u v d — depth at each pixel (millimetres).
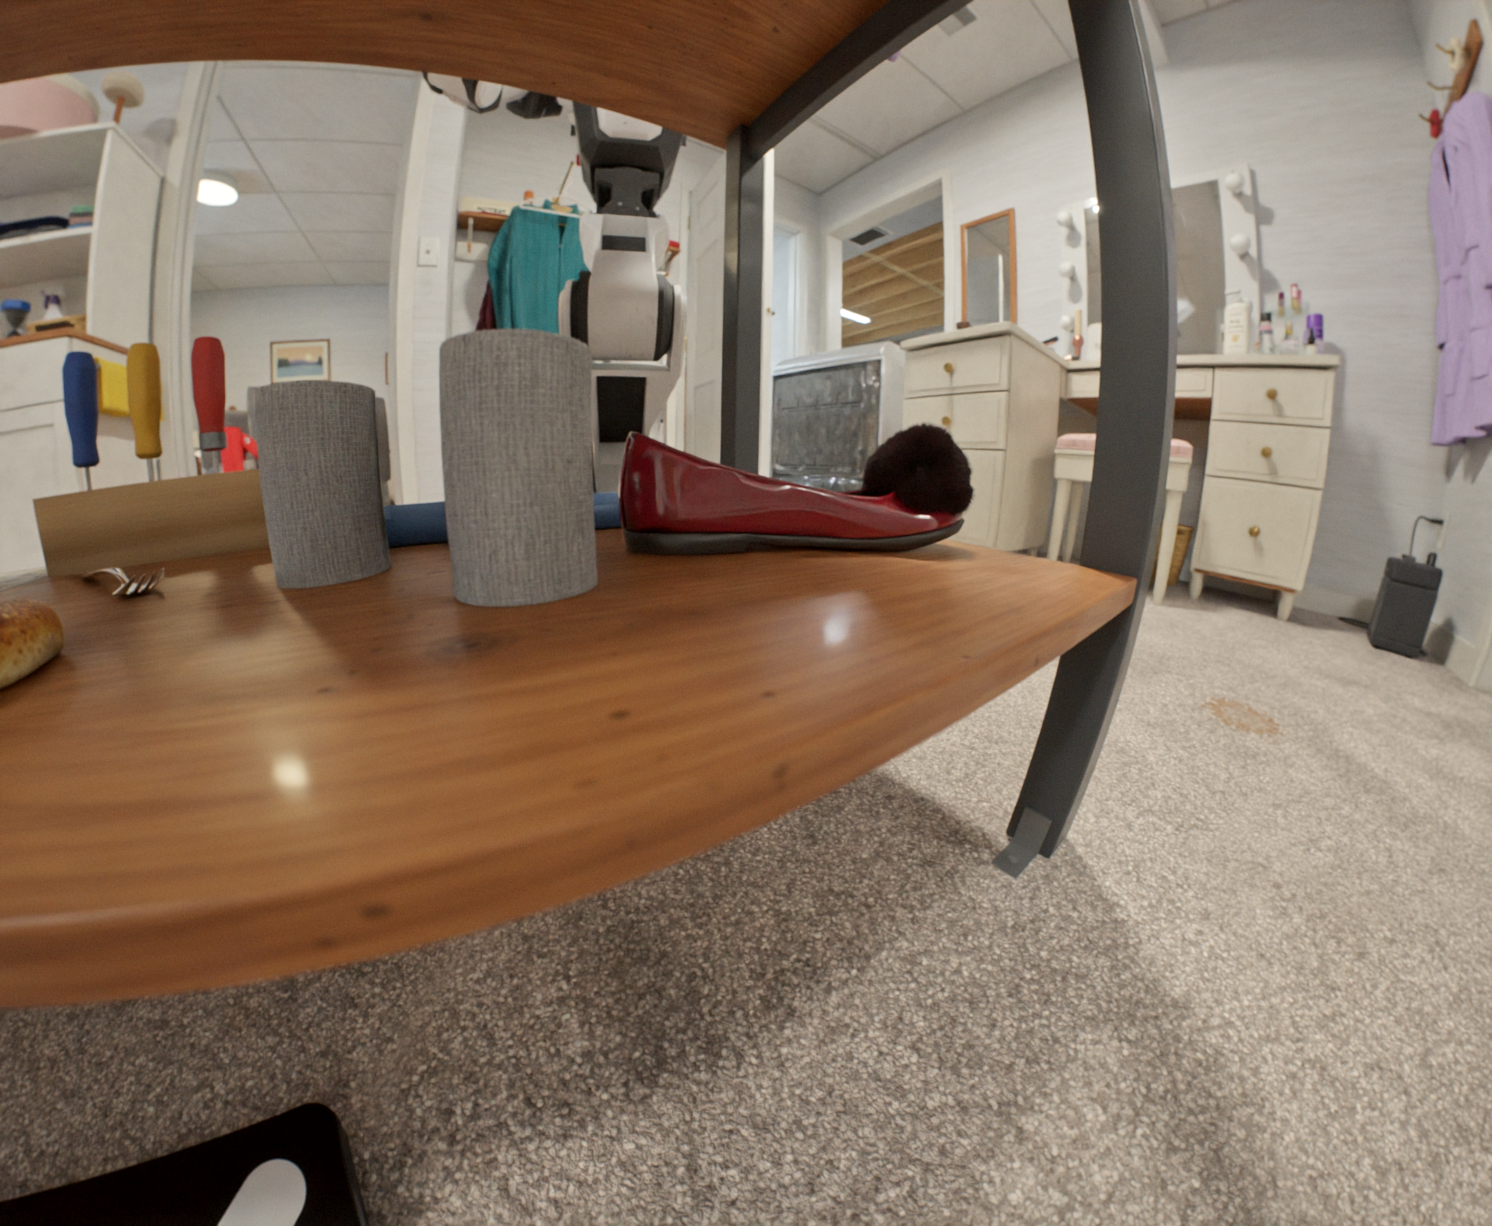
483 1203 93
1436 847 158
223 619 124
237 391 2953
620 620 145
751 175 522
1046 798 293
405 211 1141
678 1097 153
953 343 1224
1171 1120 101
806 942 245
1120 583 213
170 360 853
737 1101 152
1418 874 149
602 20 304
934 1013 190
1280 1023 118
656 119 480
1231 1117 89
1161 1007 158
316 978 171
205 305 2548
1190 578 1317
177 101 567
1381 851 187
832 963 229
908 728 100
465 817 56
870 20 296
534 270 1747
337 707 80
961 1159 115
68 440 538
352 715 78
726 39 342
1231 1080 105
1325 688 481
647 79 402
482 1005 186
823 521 269
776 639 131
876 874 298
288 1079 113
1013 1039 167
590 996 203
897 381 2036
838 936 248
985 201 1717
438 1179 97
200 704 70
